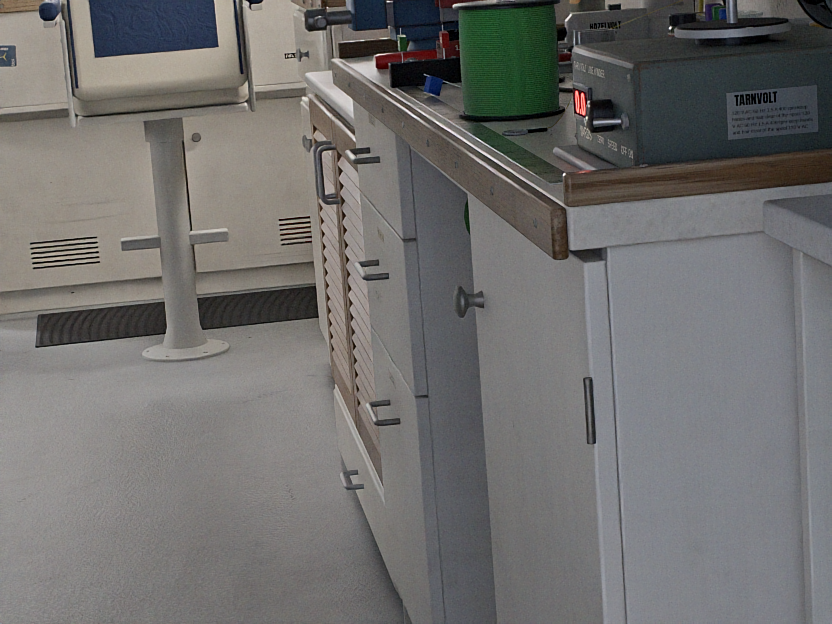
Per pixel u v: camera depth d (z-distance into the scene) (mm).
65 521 3884
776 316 1502
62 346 5492
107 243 5996
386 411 2953
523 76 2019
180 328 5251
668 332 1493
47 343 5516
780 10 2774
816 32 1633
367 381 3433
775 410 1516
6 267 5968
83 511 3941
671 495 1518
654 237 1467
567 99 2188
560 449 1636
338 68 2904
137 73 4884
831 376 1434
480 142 1870
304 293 5950
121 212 5984
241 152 6000
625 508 1515
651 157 1501
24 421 4693
